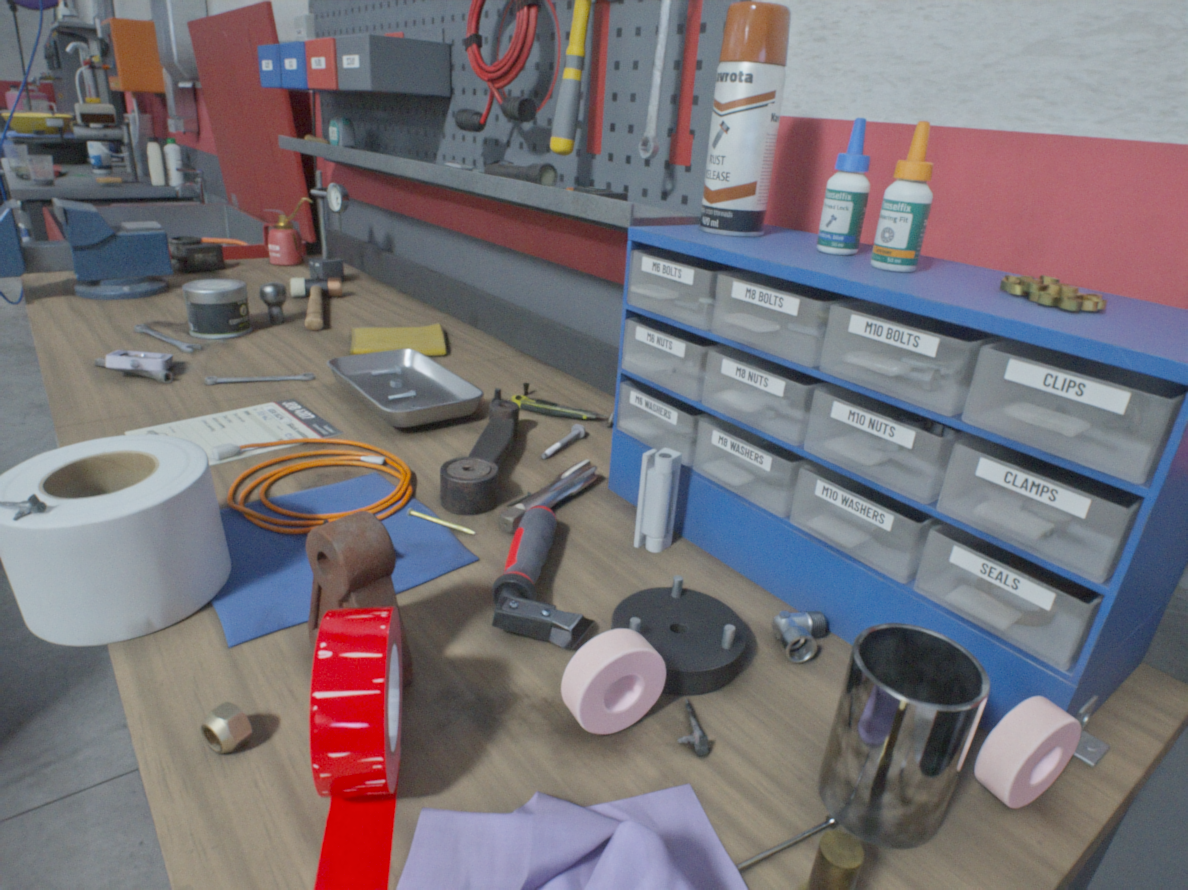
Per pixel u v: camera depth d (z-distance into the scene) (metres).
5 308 4.478
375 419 0.978
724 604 0.611
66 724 1.600
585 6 0.933
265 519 0.714
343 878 0.396
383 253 1.687
